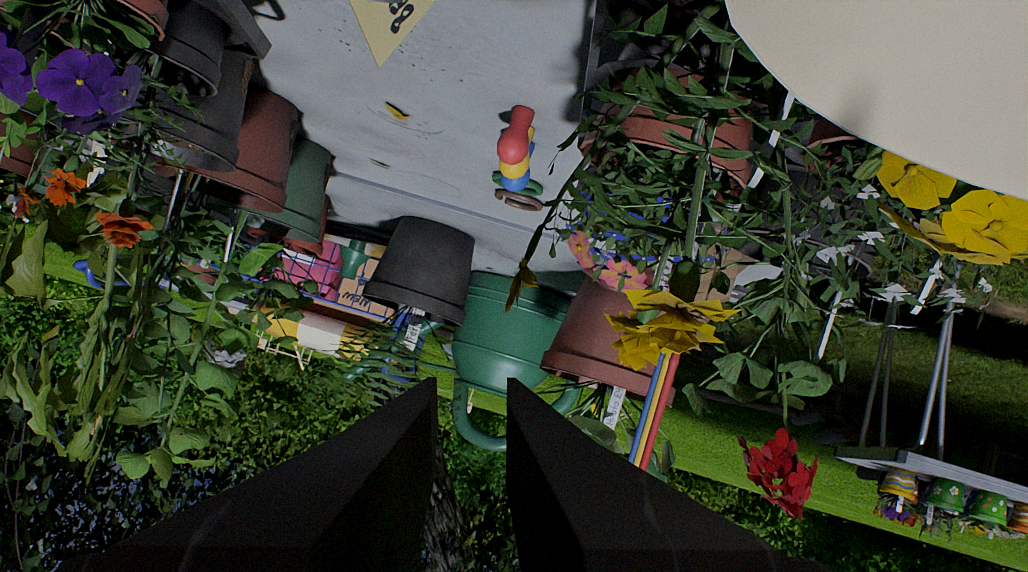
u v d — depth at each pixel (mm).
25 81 541
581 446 147
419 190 1252
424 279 1406
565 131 834
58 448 849
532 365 1729
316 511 122
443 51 733
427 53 748
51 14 552
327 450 144
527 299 1728
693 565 110
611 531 117
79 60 542
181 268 999
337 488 129
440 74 786
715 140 513
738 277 1189
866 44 234
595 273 583
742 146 529
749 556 111
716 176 525
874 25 234
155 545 112
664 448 1453
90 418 803
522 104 798
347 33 758
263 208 1069
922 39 240
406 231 1435
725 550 112
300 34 794
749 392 661
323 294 2705
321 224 1474
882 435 3769
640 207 345
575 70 691
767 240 685
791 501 614
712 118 344
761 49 213
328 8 717
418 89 842
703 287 923
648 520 120
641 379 1351
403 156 1098
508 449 171
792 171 619
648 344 387
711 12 359
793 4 216
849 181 422
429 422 171
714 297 921
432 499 5435
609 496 128
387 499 146
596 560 110
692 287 332
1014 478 8315
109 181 802
